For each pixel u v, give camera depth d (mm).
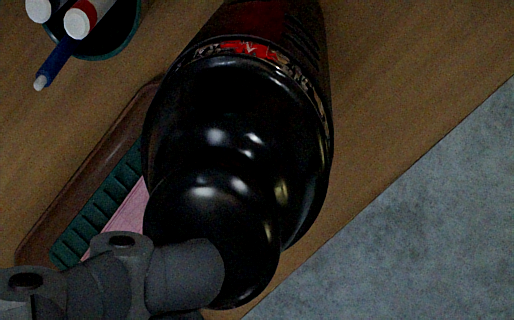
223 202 337
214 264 188
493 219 1604
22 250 666
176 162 372
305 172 381
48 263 678
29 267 166
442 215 1617
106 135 611
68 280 164
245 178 338
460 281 1668
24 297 153
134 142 624
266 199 340
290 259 650
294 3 493
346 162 610
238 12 450
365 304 1723
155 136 389
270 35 416
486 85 572
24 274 161
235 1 487
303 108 391
